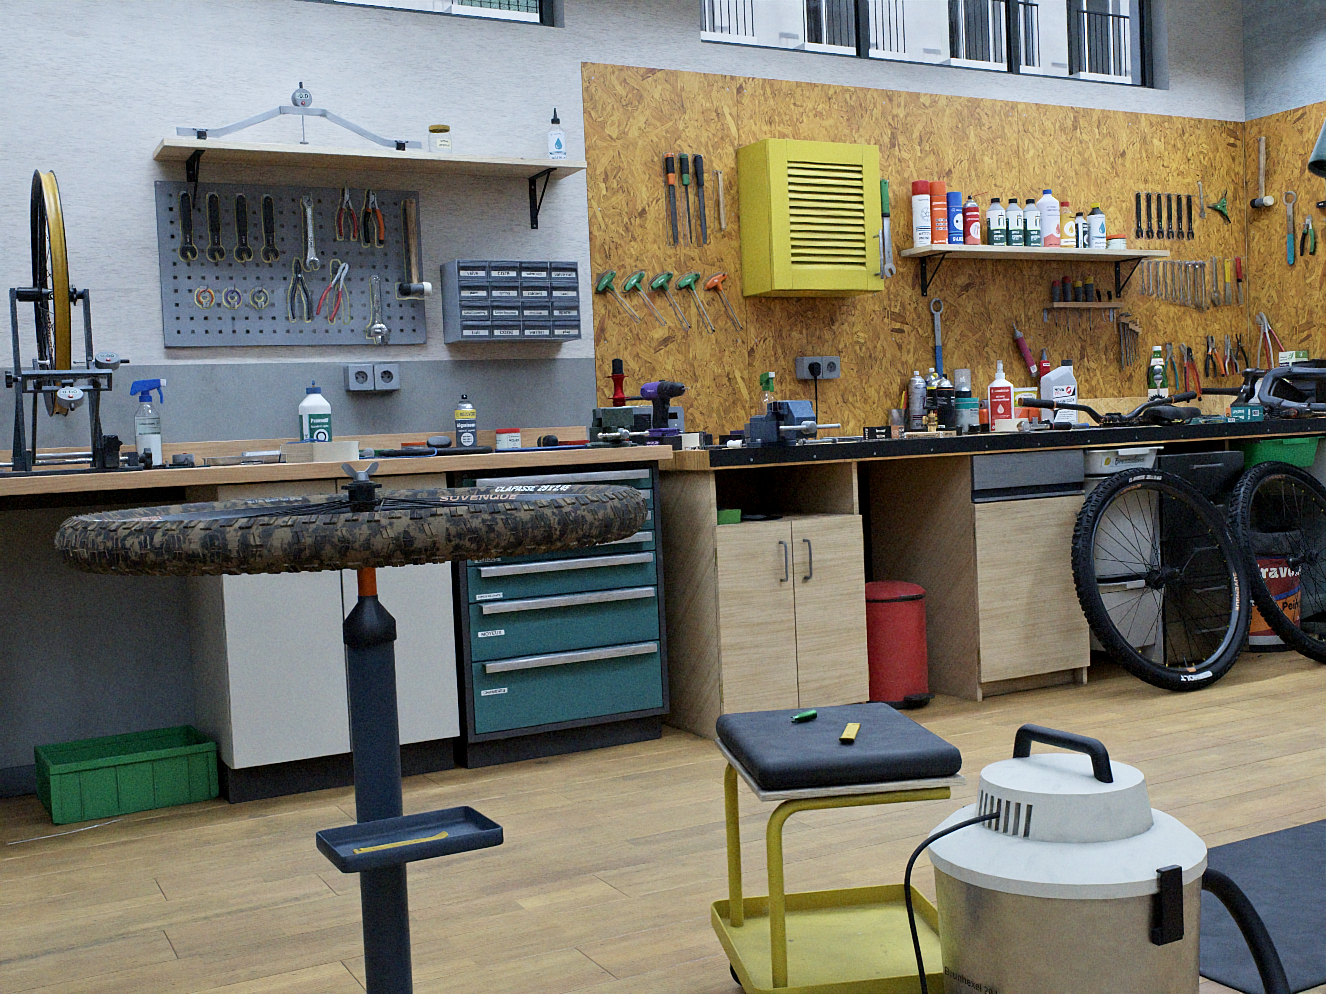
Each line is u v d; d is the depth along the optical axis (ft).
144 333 12.778
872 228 15.727
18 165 12.266
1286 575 16.607
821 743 6.532
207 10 12.981
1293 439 16.606
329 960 8.011
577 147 14.749
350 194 13.583
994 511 14.517
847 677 13.692
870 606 14.350
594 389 14.894
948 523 14.780
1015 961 5.456
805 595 13.445
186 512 6.425
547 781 11.984
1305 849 9.155
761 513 14.651
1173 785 10.931
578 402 14.810
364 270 13.662
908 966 6.697
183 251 12.815
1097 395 18.249
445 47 14.055
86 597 12.591
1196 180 19.019
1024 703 14.344
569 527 5.149
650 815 10.760
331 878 9.545
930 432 14.647
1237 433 16.091
